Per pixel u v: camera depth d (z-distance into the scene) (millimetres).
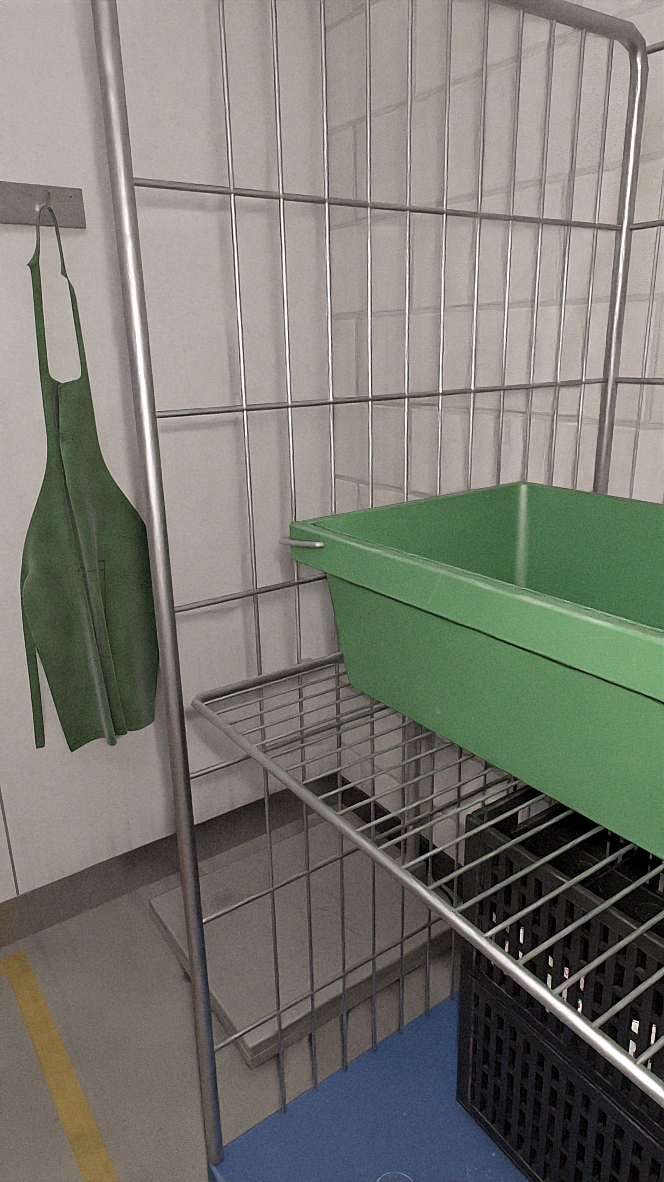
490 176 1427
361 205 887
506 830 1093
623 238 1155
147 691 1829
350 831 652
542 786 690
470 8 1392
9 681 1665
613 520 964
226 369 1778
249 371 1813
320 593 2100
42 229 1488
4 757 1701
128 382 1655
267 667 2057
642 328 1239
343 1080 1253
